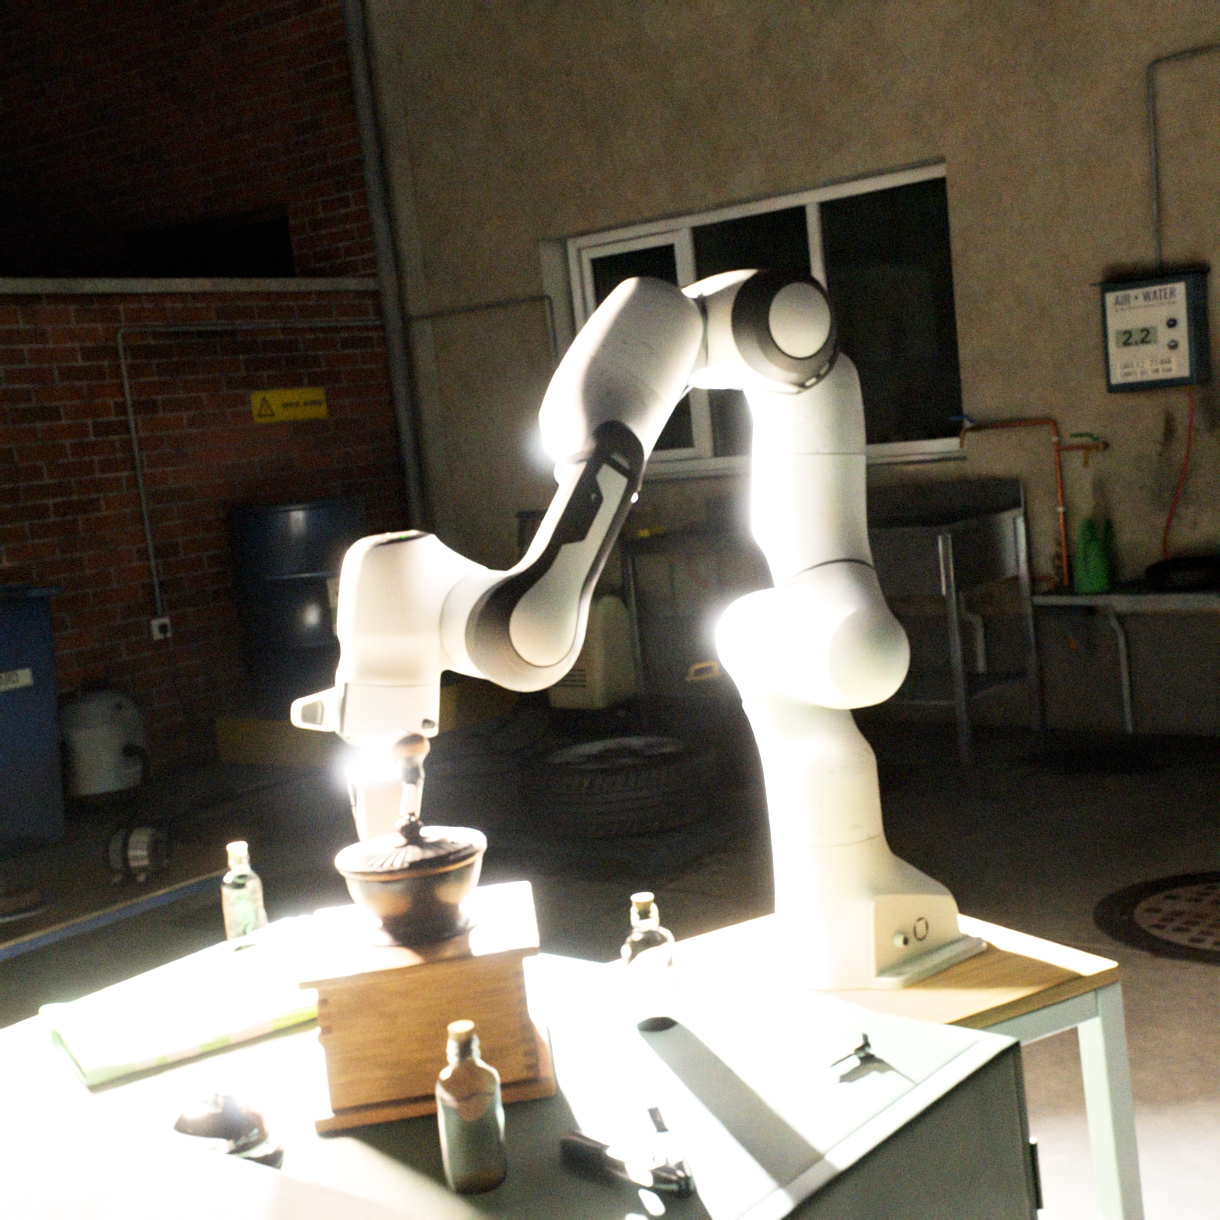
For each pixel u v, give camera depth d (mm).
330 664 7128
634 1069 1256
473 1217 1059
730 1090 1201
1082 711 6213
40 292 6784
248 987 1509
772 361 1579
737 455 7236
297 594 7074
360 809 1575
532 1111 1203
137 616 7111
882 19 6299
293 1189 986
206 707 7367
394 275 7998
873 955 1692
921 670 6605
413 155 7887
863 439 1694
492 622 1436
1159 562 5668
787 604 1660
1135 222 5827
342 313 7968
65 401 6876
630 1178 1082
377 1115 1211
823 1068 1223
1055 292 6036
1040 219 6032
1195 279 5637
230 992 1510
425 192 7877
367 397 8078
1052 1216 2760
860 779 1701
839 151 6488
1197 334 5653
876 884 1711
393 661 1475
